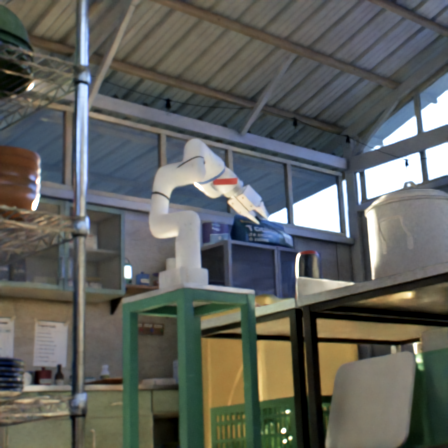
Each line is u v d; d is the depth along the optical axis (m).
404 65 7.941
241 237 6.583
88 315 5.831
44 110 6.184
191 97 7.353
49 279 5.436
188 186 8.262
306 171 8.387
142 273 6.100
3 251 2.117
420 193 3.023
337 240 7.867
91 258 5.620
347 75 7.750
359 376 2.927
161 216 3.038
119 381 5.350
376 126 8.100
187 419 2.648
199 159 3.131
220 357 5.358
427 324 3.577
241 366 5.209
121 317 6.013
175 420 6.113
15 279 5.205
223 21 6.571
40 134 6.797
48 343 5.572
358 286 2.821
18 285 5.201
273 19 6.854
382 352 7.676
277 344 5.252
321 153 8.000
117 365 5.897
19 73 2.020
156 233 3.031
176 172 3.113
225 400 5.262
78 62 2.022
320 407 2.880
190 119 6.939
